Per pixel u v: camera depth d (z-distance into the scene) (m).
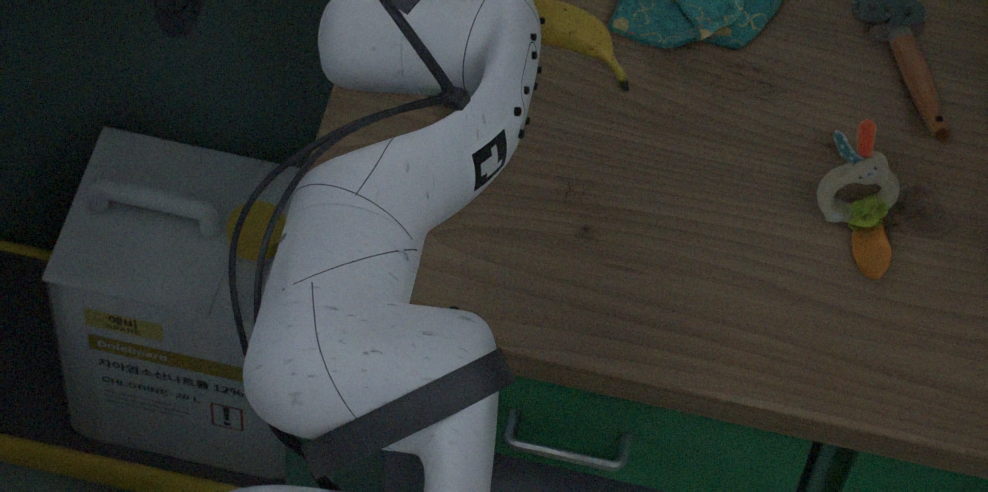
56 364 2.837
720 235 1.991
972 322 1.956
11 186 2.843
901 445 1.893
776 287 1.963
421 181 1.370
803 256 1.984
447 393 1.268
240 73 2.566
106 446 2.776
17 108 2.710
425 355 1.274
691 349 1.921
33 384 2.819
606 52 1.695
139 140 2.625
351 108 2.044
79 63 2.614
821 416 1.892
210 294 2.511
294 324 1.291
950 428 1.894
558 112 2.057
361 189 1.347
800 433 1.911
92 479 2.792
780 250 1.986
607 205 2.001
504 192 2.002
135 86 2.626
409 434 1.271
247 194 2.592
